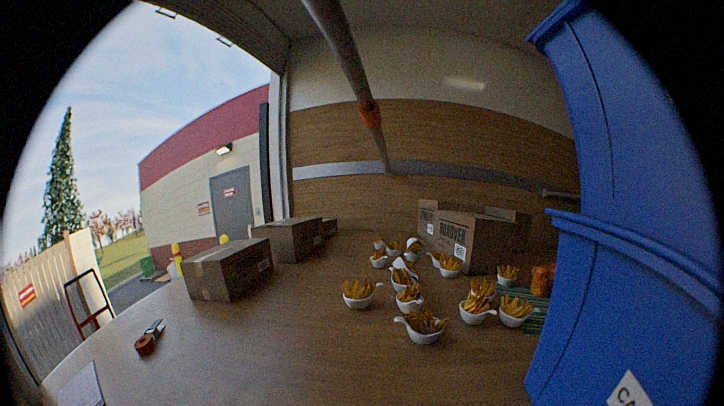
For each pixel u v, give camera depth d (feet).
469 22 1.950
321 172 5.534
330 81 4.205
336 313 1.921
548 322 0.809
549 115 3.191
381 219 5.907
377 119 1.375
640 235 0.198
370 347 1.480
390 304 2.050
